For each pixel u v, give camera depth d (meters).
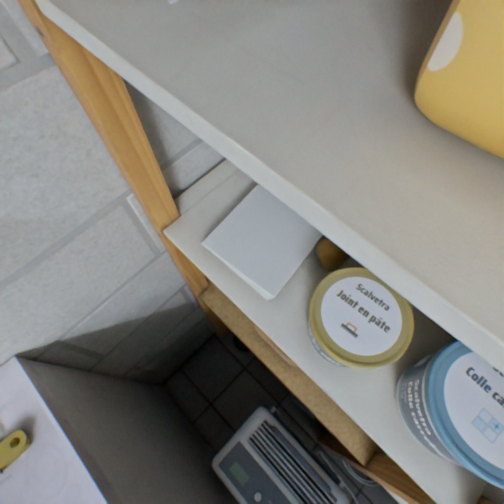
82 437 0.523
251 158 0.159
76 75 0.290
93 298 0.604
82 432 0.534
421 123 0.165
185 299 0.942
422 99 0.149
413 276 0.129
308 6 0.212
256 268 0.488
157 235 0.624
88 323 0.645
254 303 0.486
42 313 0.527
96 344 0.724
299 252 0.498
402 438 0.406
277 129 0.165
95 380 0.758
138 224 0.563
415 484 0.500
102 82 0.311
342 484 0.821
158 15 0.212
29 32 0.284
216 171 0.597
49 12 0.233
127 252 0.590
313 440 1.253
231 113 0.171
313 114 0.169
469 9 0.117
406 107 0.170
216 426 1.280
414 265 0.131
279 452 0.821
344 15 0.207
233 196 0.572
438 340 0.456
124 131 0.364
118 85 0.324
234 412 1.300
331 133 0.163
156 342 0.993
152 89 0.191
